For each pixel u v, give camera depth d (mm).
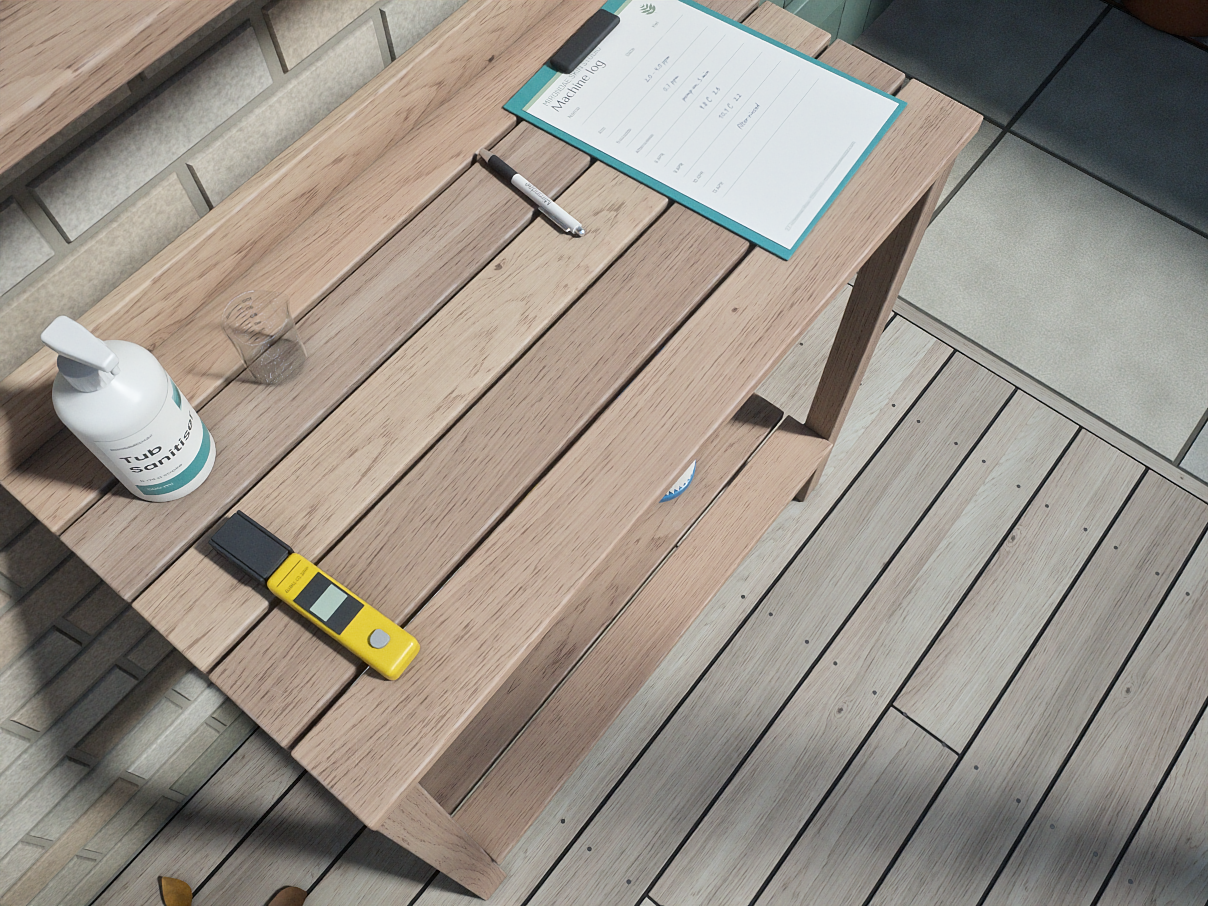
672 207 971
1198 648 1658
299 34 869
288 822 1552
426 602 820
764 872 1516
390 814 789
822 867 1519
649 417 872
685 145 999
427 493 843
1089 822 1543
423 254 949
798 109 1018
